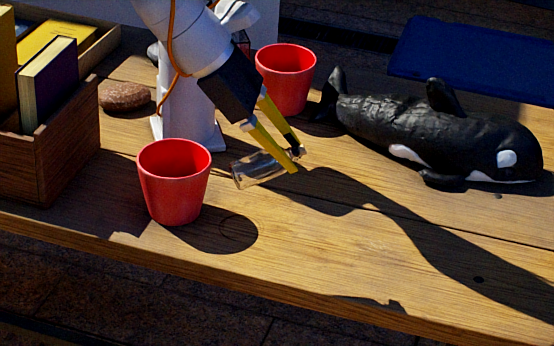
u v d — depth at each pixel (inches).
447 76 111.73
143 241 56.78
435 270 55.96
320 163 64.32
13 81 62.08
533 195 62.56
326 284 54.53
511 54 117.24
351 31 148.18
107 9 108.18
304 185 62.19
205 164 58.02
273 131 67.22
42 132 56.00
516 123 63.07
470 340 52.46
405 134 63.46
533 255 57.49
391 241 57.96
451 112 62.99
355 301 53.54
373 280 55.00
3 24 59.31
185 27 45.84
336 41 146.47
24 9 77.96
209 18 46.51
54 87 58.16
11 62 61.30
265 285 54.83
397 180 63.17
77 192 60.33
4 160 57.58
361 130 65.61
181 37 46.04
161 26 45.78
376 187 62.41
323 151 65.50
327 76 73.93
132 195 60.38
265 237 57.68
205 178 56.86
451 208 60.96
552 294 54.67
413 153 63.64
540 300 54.20
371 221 59.47
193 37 46.09
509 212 60.91
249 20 46.66
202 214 59.19
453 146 62.28
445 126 62.56
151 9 45.25
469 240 58.40
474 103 71.81
